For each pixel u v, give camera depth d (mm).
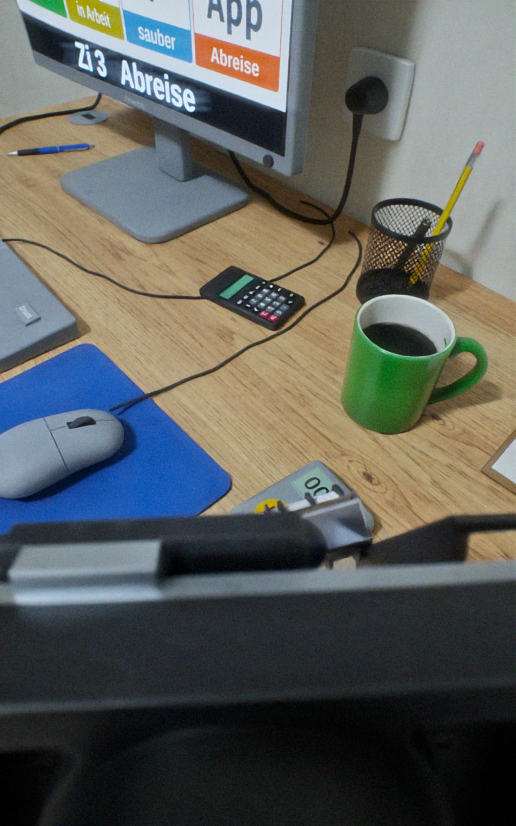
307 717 63
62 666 66
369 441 440
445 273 615
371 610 74
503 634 69
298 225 681
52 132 876
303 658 67
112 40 596
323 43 599
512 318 560
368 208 676
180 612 75
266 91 475
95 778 63
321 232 670
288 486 379
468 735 86
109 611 75
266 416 455
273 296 557
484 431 451
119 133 876
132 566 78
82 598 78
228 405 463
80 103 976
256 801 54
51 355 500
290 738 61
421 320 430
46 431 386
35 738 62
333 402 469
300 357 509
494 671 63
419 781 67
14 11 1123
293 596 77
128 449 422
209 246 640
